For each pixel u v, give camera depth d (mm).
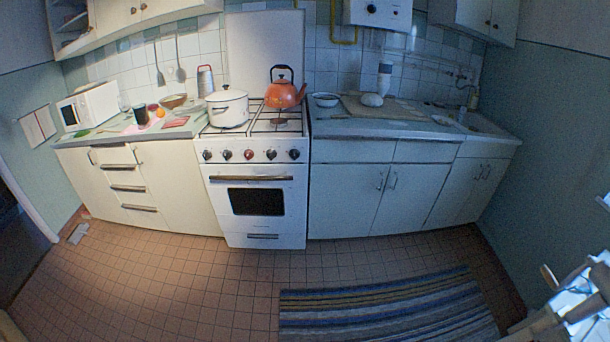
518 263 815
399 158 945
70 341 446
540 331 221
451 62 1152
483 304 801
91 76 1089
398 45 1143
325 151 916
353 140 889
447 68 1204
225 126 838
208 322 837
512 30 731
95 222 1272
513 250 886
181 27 1029
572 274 191
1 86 432
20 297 448
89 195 1063
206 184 921
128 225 1317
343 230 1221
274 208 1236
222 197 967
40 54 702
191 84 1253
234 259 1205
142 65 1130
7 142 542
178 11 771
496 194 1125
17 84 561
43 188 894
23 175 693
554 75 559
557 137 605
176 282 1008
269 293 1026
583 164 441
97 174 957
